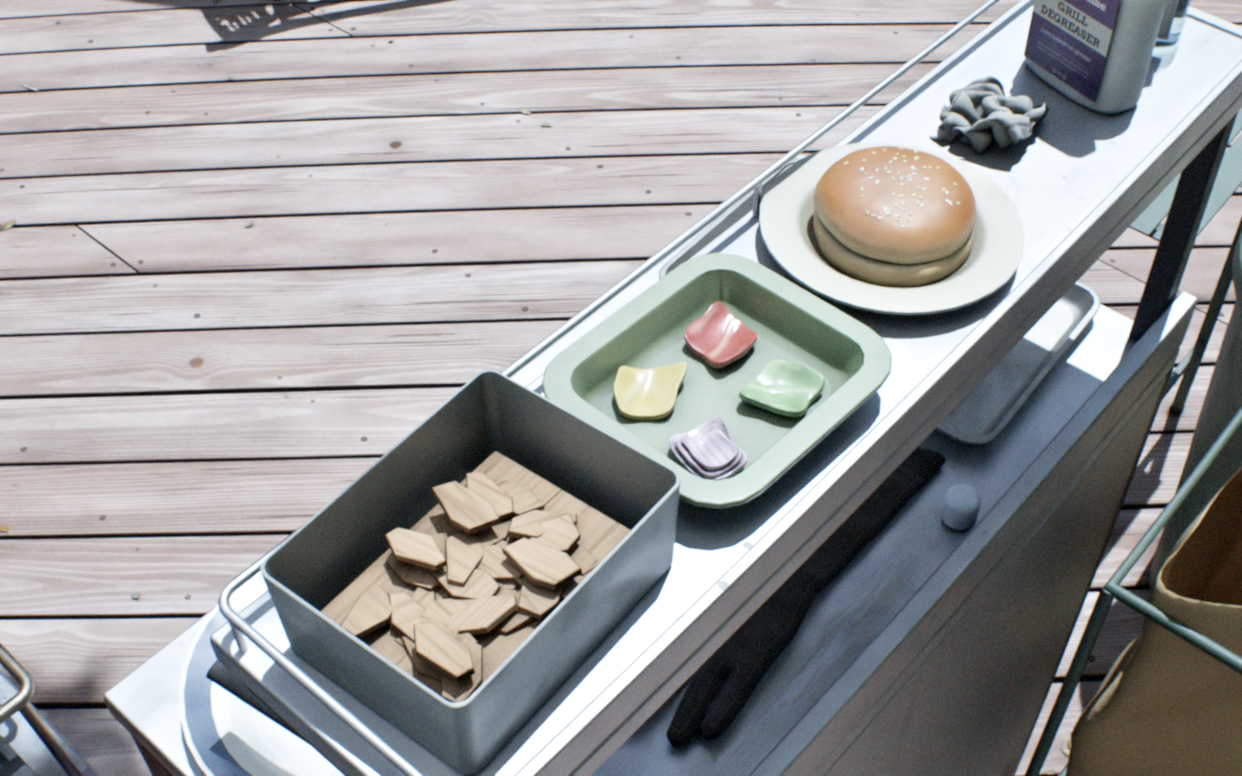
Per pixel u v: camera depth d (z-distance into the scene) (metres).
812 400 0.844
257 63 3.257
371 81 3.196
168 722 1.090
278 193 2.929
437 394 2.537
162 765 1.098
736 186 2.922
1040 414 1.296
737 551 0.780
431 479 0.781
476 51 3.271
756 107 3.116
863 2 3.394
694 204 2.894
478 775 0.689
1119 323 1.376
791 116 3.084
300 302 2.705
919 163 0.924
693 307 0.893
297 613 0.689
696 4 3.393
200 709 1.075
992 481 1.244
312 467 2.425
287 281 2.746
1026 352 1.349
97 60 3.284
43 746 1.074
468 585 0.725
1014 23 1.132
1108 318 1.381
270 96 3.165
